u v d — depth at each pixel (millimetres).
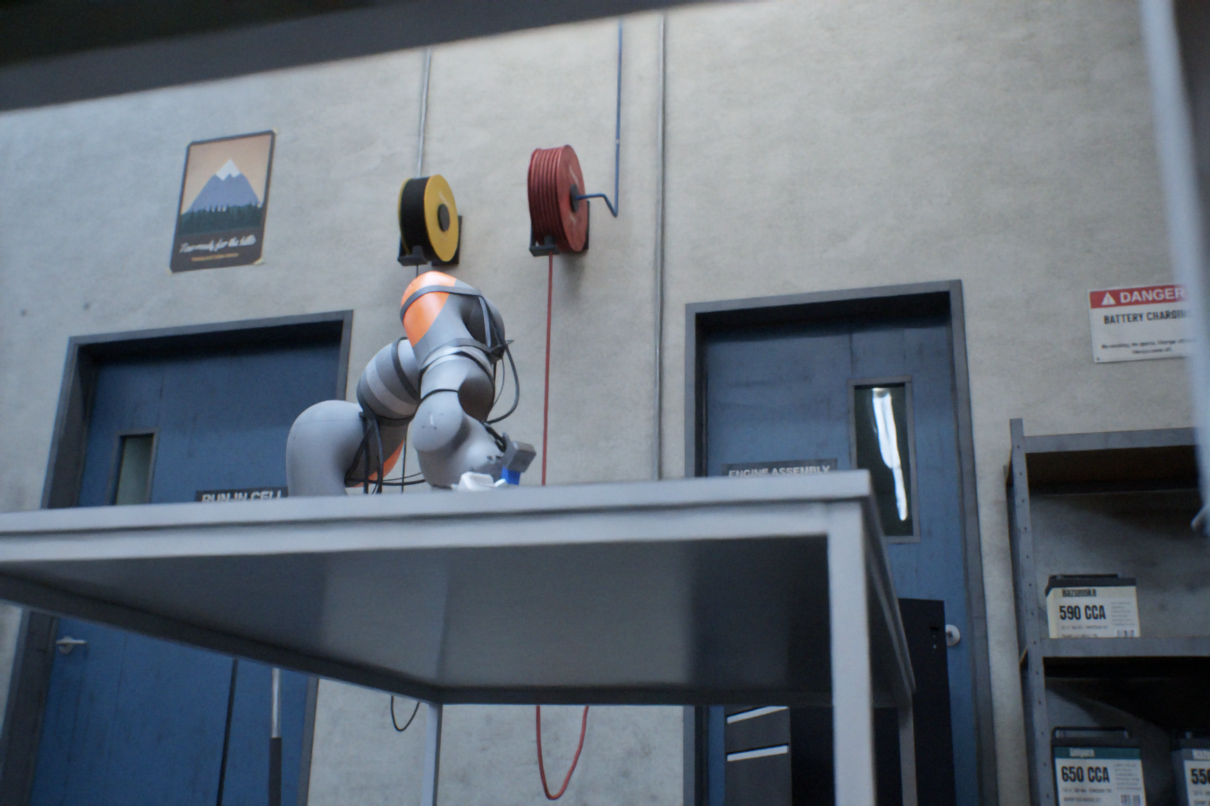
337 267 4913
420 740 4206
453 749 4162
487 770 4106
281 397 4987
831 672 2537
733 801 3596
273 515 1340
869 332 4351
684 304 4421
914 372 4259
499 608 1869
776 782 3200
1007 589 3804
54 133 5599
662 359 4380
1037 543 3820
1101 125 4174
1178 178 544
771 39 4655
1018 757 3651
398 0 672
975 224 4196
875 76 4479
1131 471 3691
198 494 4956
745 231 4440
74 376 5160
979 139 4287
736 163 4535
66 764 4755
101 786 4682
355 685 2763
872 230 4299
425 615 1958
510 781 4072
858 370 4320
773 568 1509
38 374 5191
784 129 4521
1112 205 4079
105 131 5511
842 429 4271
